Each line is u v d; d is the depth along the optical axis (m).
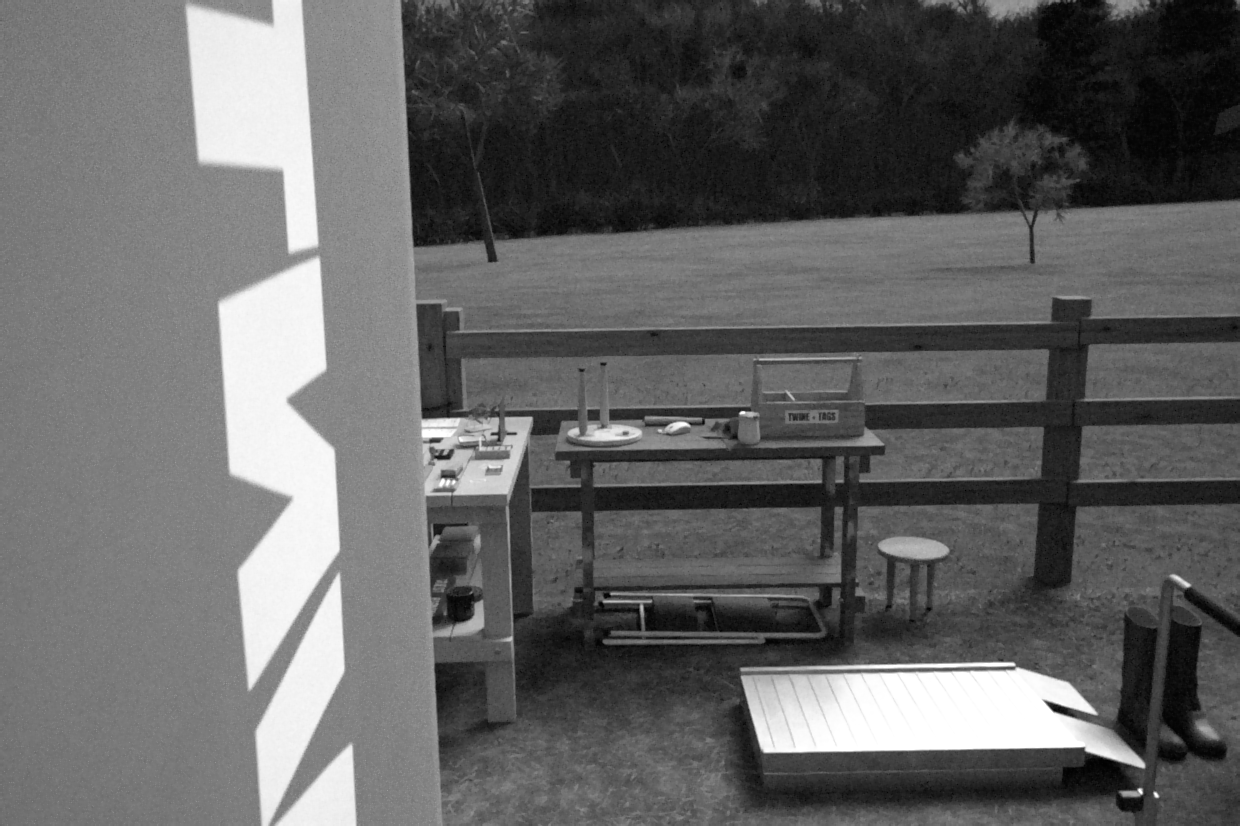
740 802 3.052
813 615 4.382
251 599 0.331
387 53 0.559
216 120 0.309
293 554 0.380
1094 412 4.518
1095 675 3.810
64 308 0.221
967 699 3.396
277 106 0.372
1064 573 4.698
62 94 0.222
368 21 0.513
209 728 0.295
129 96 0.252
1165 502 4.602
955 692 3.445
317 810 0.406
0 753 0.196
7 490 0.199
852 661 3.951
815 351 4.451
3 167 0.200
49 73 0.217
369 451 0.502
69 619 0.221
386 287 0.544
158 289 0.267
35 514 0.209
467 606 3.542
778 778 3.083
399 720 0.558
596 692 3.736
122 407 0.246
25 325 0.206
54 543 0.216
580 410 4.005
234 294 0.322
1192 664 3.367
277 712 0.356
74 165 0.226
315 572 0.411
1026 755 3.077
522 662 3.983
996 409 4.510
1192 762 3.228
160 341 0.267
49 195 0.216
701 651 4.055
